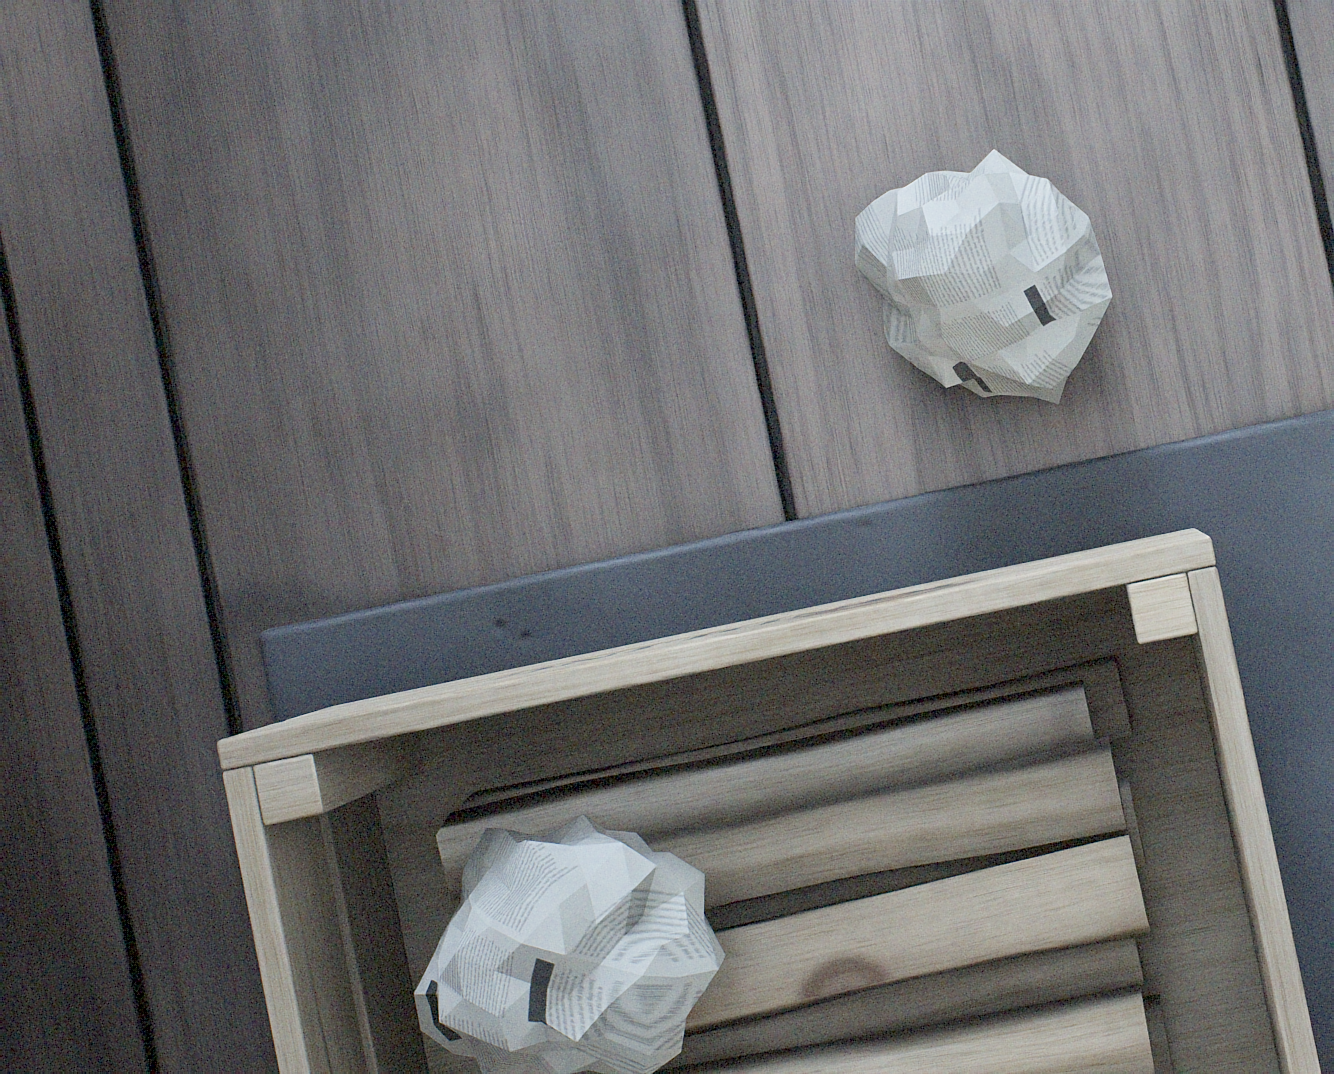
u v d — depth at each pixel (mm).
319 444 727
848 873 659
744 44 730
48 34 731
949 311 677
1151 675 707
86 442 727
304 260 729
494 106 730
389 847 706
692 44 733
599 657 632
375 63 731
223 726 724
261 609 726
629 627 720
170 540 726
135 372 728
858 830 658
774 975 653
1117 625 707
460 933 622
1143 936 705
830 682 707
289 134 730
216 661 726
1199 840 705
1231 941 704
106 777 724
